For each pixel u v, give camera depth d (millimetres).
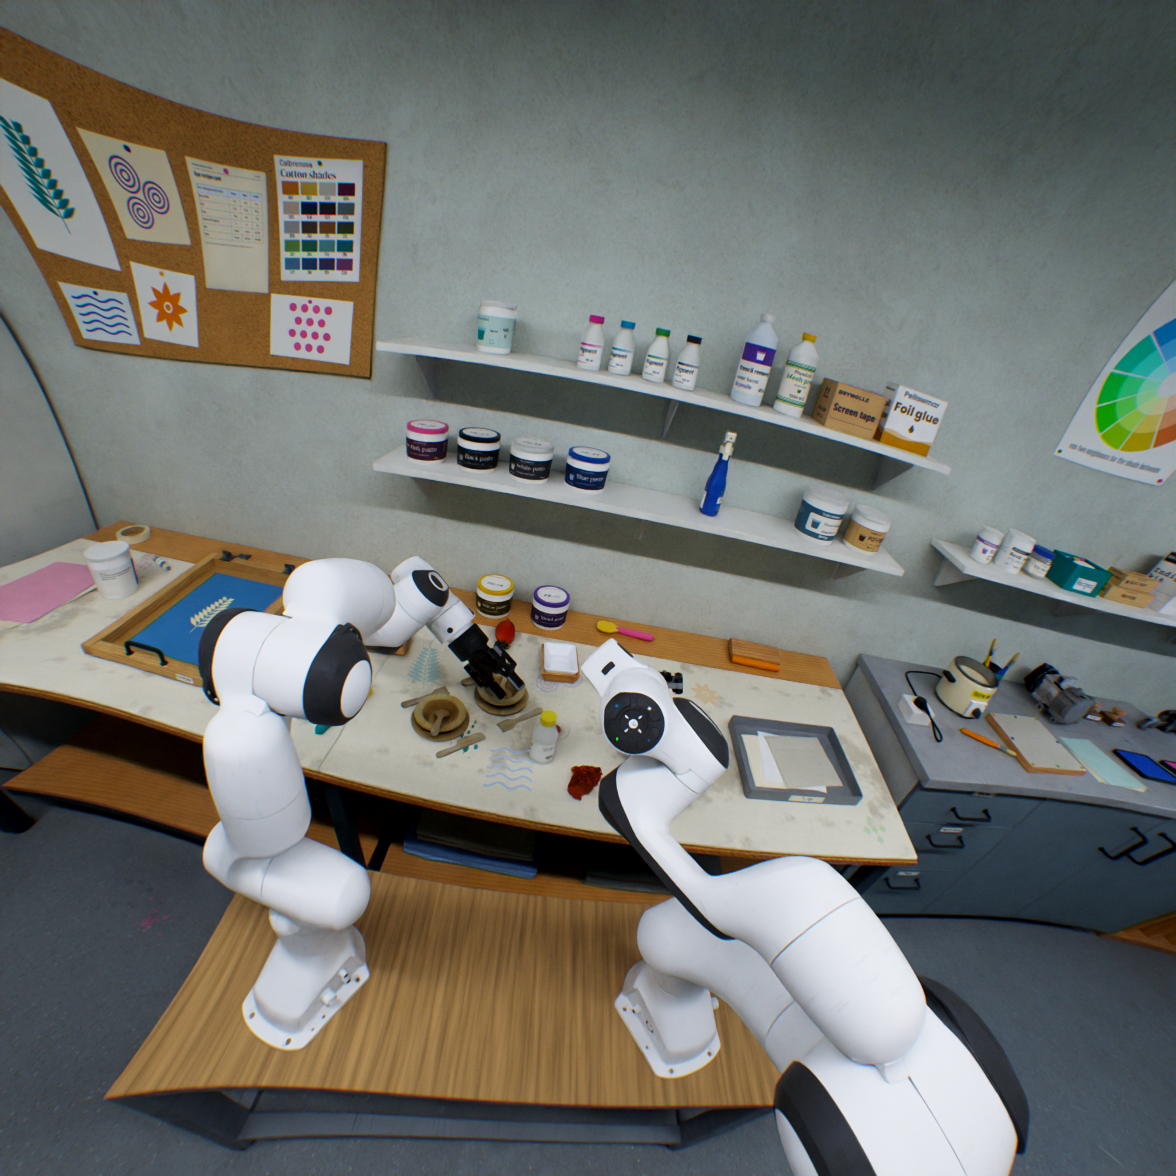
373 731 1045
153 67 939
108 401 1329
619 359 1126
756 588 1530
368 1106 1004
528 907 949
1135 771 1285
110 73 953
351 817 1090
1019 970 1529
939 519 1367
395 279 1147
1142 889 1422
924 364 1155
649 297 1146
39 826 1366
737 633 1618
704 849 957
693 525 1241
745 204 1014
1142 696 1653
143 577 1304
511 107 935
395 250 1110
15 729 1403
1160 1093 1350
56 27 936
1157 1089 1355
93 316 1187
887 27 831
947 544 1368
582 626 1542
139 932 1192
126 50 934
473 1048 700
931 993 366
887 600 1518
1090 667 1597
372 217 1056
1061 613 1457
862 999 325
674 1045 703
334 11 871
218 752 447
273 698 495
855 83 869
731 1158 1035
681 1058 707
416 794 936
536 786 1011
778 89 884
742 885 444
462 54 888
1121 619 1482
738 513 1364
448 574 1579
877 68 857
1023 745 1275
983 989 1456
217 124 961
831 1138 310
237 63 920
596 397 1281
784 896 408
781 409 1141
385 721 1076
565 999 799
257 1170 917
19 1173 916
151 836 1416
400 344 1061
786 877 422
